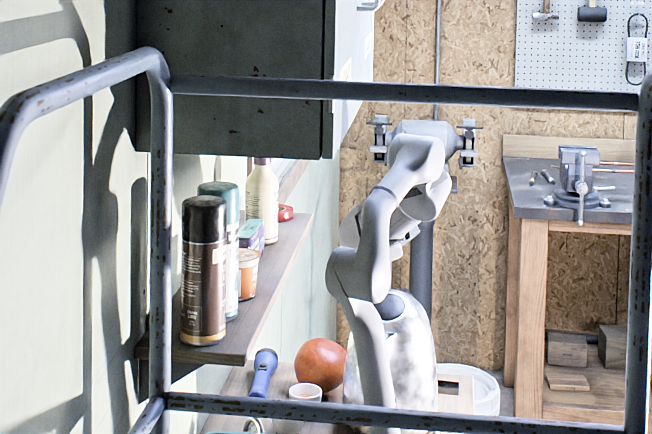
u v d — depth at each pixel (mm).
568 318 4043
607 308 4021
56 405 1105
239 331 1440
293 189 2835
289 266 1745
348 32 1489
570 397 3404
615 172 3780
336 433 1788
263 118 1335
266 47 1328
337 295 1336
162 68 1167
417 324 1761
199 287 1381
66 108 1111
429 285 3773
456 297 4094
